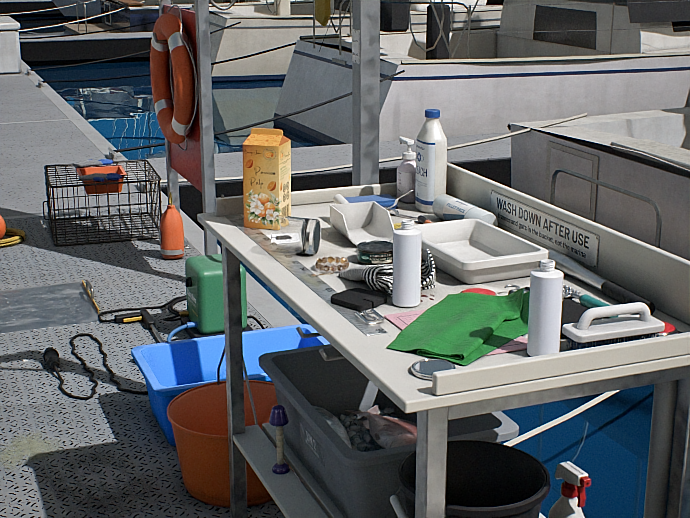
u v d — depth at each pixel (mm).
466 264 2145
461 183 2712
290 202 2647
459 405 1717
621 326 1828
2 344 4336
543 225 2371
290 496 2549
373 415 2814
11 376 4022
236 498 2915
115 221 6191
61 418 3673
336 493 2462
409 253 2015
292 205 2816
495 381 1687
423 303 2073
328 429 2382
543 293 1764
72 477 3274
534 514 2045
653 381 1851
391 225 2469
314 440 2534
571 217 2270
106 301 4842
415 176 2823
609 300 2089
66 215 6324
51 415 3696
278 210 2572
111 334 4443
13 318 4598
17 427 3606
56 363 4047
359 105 3051
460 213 2559
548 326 1778
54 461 3373
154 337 4410
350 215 2570
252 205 2585
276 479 2628
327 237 2525
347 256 2376
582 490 2140
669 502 1973
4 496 3164
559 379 1732
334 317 1998
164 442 3499
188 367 3753
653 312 2001
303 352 2827
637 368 1785
